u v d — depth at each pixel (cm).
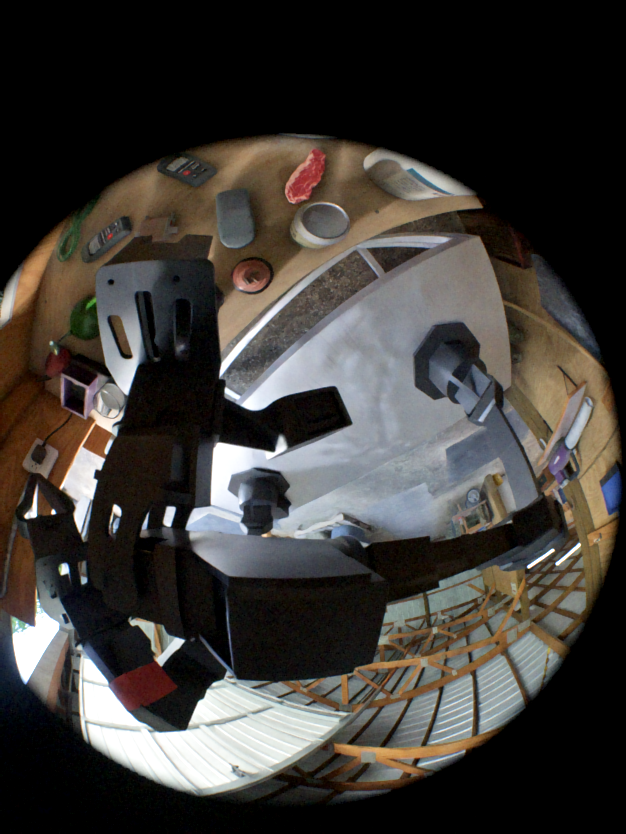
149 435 6.5
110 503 6.0
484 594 413.1
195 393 9.0
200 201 9.7
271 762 39.1
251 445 11.1
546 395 53.8
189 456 7.8
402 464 221.8
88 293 16.4
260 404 45.0
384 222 13.5
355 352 35.1
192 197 8.5
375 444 57.8
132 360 7.5
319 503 287.2
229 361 105.4
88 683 62.1
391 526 413.6
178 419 9.1
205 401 9.2
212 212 12.3
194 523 332.7
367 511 325.5
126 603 5.7
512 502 239.3
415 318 27.4
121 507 6.0
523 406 90.2
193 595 6.4
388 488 266.9
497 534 8.5
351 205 11.7
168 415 8.9
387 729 105.9
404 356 34.8
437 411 46.8
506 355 27.5
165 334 6.4
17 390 17.6
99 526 5.8
